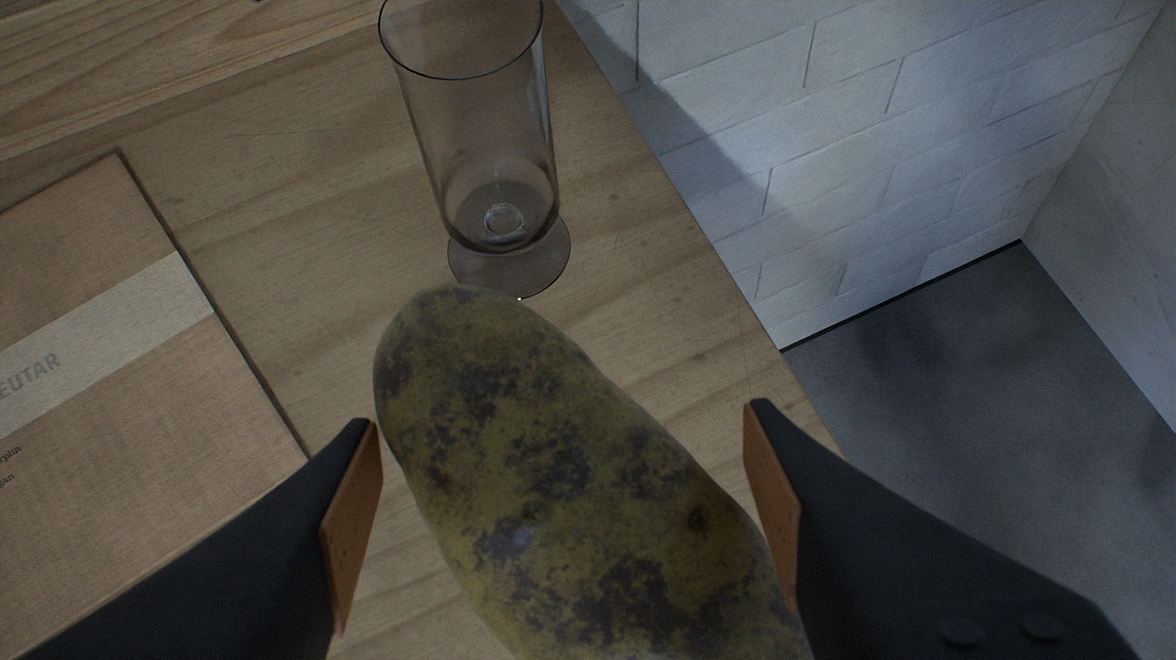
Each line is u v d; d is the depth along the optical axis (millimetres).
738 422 488
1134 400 1431
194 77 589
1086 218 1399
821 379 1460
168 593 122
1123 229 1338
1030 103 1183
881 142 1088
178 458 483
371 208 554
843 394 1448
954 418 1426
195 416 493
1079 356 1466
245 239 546
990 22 986
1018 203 1425
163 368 506
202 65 585
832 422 1429
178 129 584
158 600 120
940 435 1415
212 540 135
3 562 461
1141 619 1288
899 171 1167
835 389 1452
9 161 577
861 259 1333
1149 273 1326
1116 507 1358
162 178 568
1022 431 1414
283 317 523
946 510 1364
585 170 562
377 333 517
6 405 498
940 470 1391
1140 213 1296
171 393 499
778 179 1053
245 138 579
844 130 1031
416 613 450
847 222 1218
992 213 1414
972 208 1366
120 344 513
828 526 133
